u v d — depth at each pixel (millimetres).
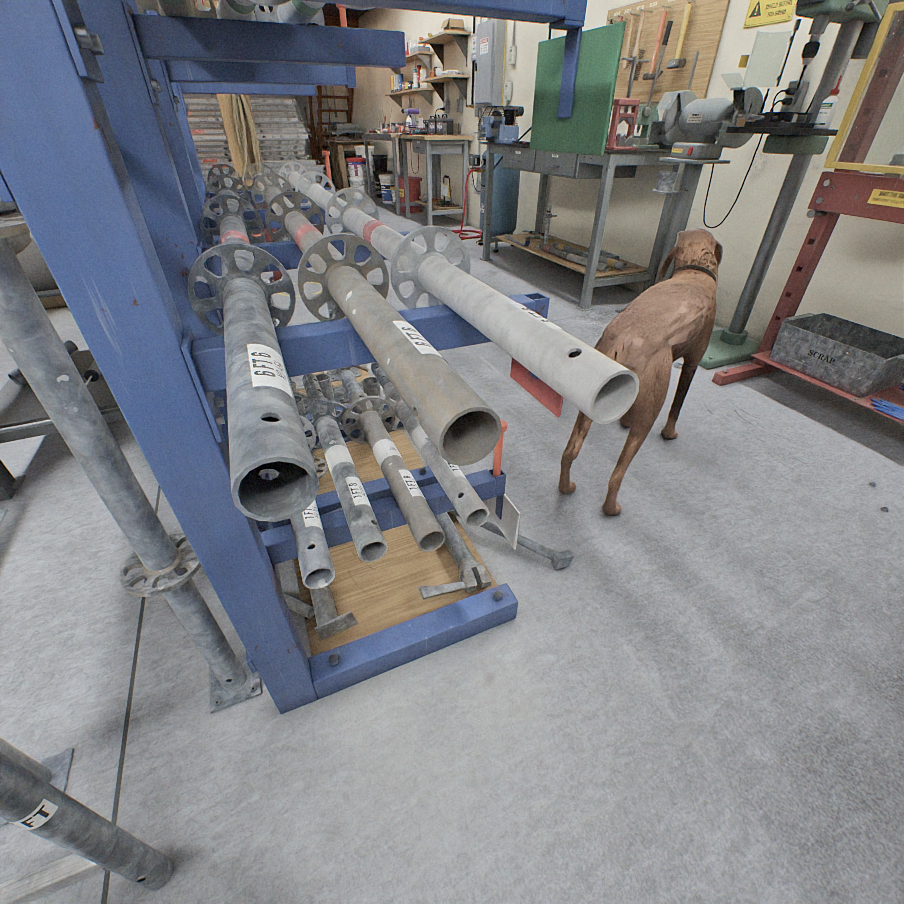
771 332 2040
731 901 679
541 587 1157
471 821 763
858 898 679
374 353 413
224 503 576
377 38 775
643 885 695
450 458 306
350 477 820
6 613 1078
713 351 2271
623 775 818
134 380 454
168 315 435
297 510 272
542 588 1154
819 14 1539
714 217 2551
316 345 522
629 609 1104
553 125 535
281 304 2953
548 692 941
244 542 624
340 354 540
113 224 379
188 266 840
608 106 453
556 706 918
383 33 774
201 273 516
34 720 882
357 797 789
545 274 3583
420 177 6341
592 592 1145
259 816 765
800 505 1411
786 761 835
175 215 789
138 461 1574
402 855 725
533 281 3419
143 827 749
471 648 1020
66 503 1397
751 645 1027
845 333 1910
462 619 1003
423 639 964
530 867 714
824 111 1663
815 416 1851
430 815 769
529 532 1313
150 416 479
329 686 914
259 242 948
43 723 878
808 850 728
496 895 686
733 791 797
